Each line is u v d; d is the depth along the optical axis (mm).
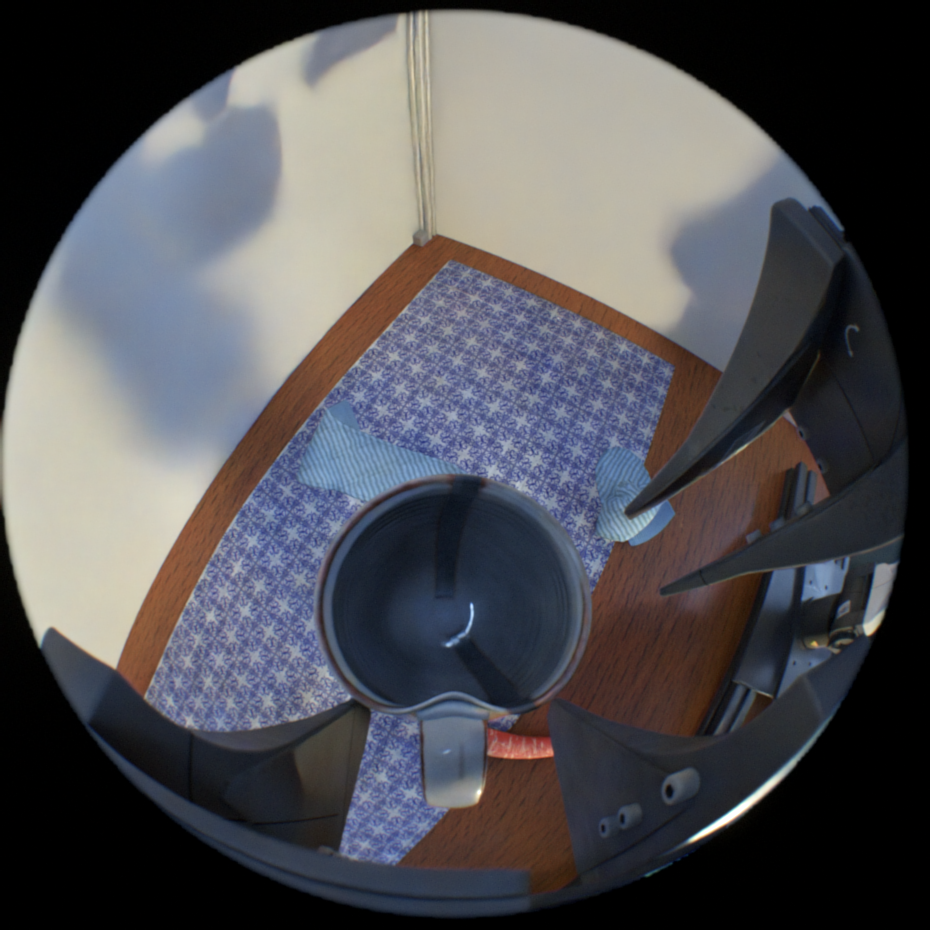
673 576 418
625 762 62
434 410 486
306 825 61
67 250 137
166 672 370
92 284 190
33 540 200
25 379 152
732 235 335
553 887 267
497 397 492
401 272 568
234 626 397
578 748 90
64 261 141
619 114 286
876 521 51
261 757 54
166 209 218
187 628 392
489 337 524
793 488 420
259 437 476
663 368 512
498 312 539
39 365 167
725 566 102
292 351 485
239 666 381
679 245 396
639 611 406
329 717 91
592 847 63
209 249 288
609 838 57
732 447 118
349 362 512
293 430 479
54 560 237
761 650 338
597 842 62
